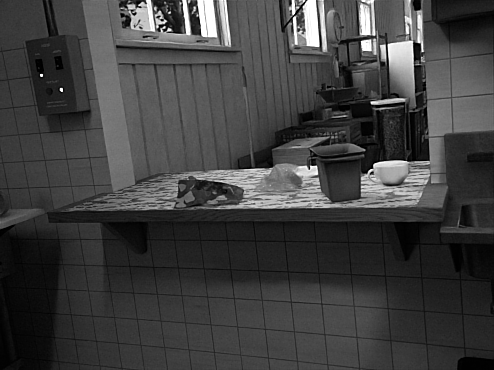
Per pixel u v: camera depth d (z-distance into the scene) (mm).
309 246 1839
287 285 1901
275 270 1907
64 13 2027
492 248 1294
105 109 2084
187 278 2057
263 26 3923
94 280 2233
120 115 2168
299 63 4697
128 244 2021
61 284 2306
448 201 1566
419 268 1712
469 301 1674
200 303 2057
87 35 2008
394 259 1736
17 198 2303
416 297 1734
